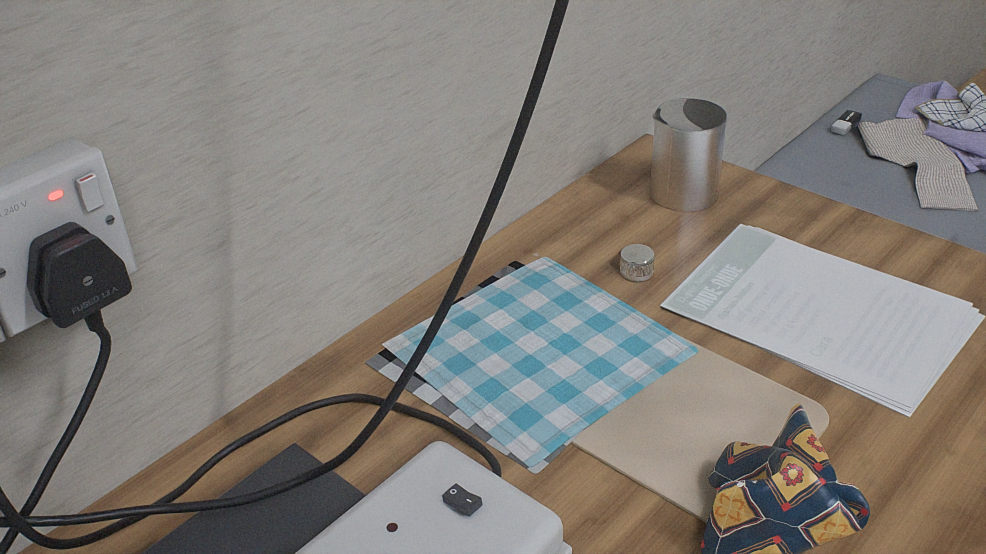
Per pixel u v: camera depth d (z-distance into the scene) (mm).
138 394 702
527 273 893
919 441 719
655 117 953
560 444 723
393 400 604
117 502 700
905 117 1477
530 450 722
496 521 584
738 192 998
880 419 738
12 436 636
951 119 1414
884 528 658
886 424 734
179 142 647
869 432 728
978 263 888
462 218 914
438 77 814
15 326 571
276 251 751
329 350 824
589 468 710
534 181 981
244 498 626
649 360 791
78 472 688
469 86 849
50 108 571
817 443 642
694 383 772
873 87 1565
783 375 780
